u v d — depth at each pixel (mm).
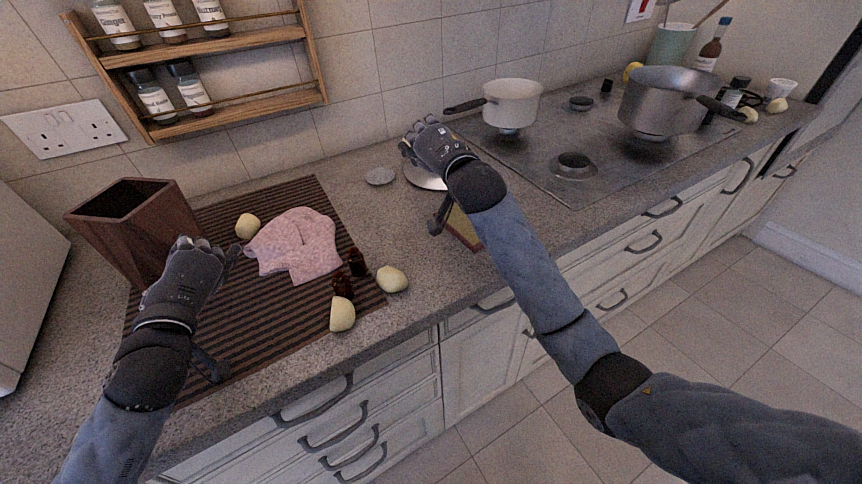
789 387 1273
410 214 724
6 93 569
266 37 660
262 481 648
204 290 464
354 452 799
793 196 1641
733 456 224
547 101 1141
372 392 670
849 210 1494
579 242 665
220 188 836
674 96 768
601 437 1178
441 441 1193
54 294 600
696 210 1120
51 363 498
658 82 924
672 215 994
